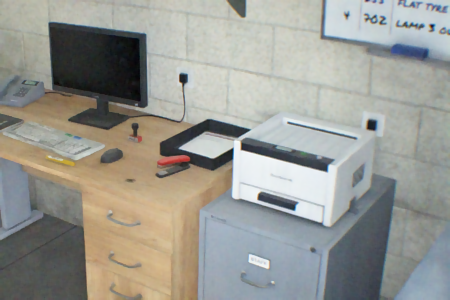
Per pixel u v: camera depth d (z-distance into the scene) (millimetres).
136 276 2646
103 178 2630
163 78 3136
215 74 2951
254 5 2725
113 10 3194
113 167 2716
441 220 2500
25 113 3311
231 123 2980
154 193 2501
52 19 3459
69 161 2744
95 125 3102
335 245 2176
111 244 2678
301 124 2532
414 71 2392
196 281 2685
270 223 2310
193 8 2913
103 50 3020
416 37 2330
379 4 2379
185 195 2476
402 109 2467
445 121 2375
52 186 3869
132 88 2998
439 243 970
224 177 2644
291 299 2288
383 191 2479
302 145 2398
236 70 2881
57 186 3844
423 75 2375
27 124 3132
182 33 2991
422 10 2285
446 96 2344
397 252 2658
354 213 2342
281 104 2793
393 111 2493
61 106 3379
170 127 3073
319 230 2252
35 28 3556
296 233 2242
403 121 2479
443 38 2269
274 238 2256
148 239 2542
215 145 2858
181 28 2986
